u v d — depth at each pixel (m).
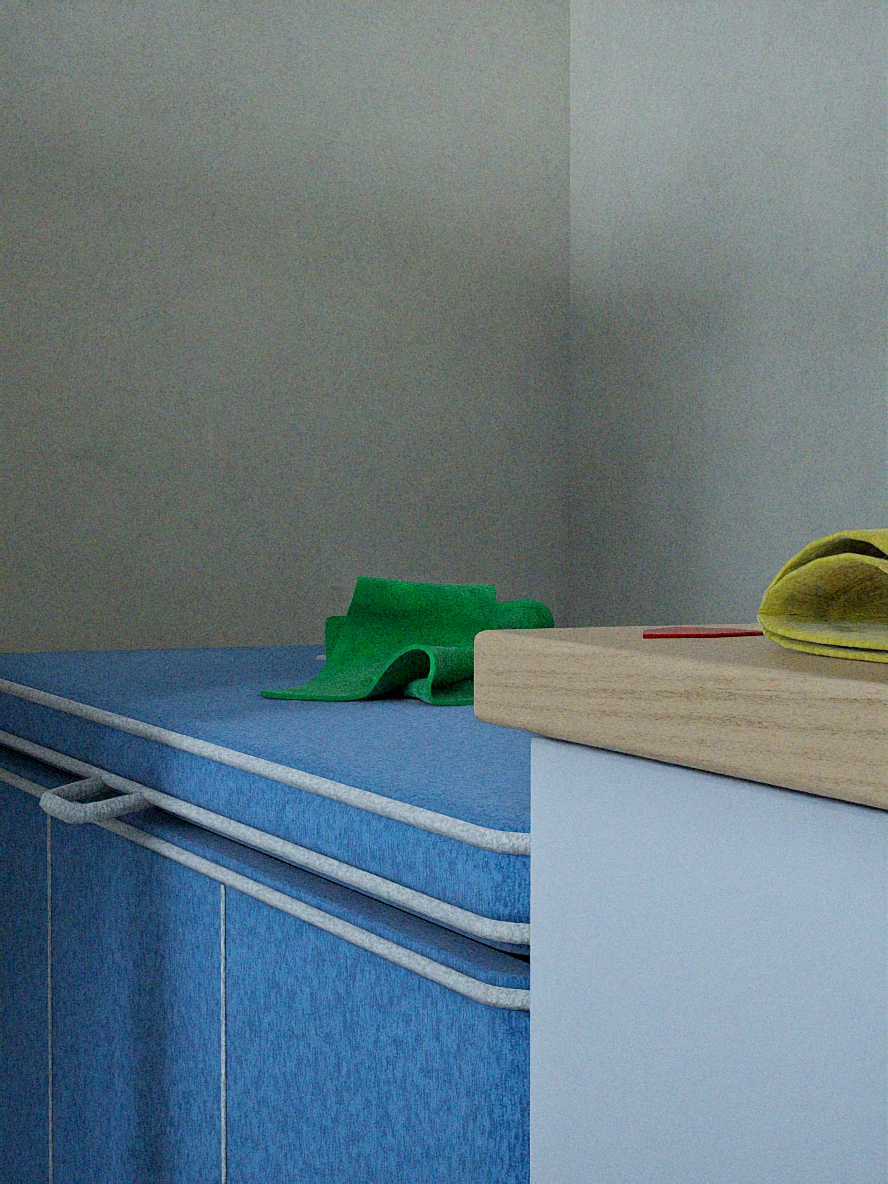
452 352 1.553
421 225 1.542
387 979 0.791
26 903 1.218
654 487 1.482
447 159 1.547
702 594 1.431
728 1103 0.528
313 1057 0.854
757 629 0.616
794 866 0.502
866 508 1.275
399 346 1.540
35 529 1.461
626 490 1.515
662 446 1.472
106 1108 1.093
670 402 1.462
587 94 1.554
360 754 0.880
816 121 1.312
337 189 1.521
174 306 1.486
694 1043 0.541
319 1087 0.849
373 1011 0.802
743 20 1.379
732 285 1.395
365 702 1.048
